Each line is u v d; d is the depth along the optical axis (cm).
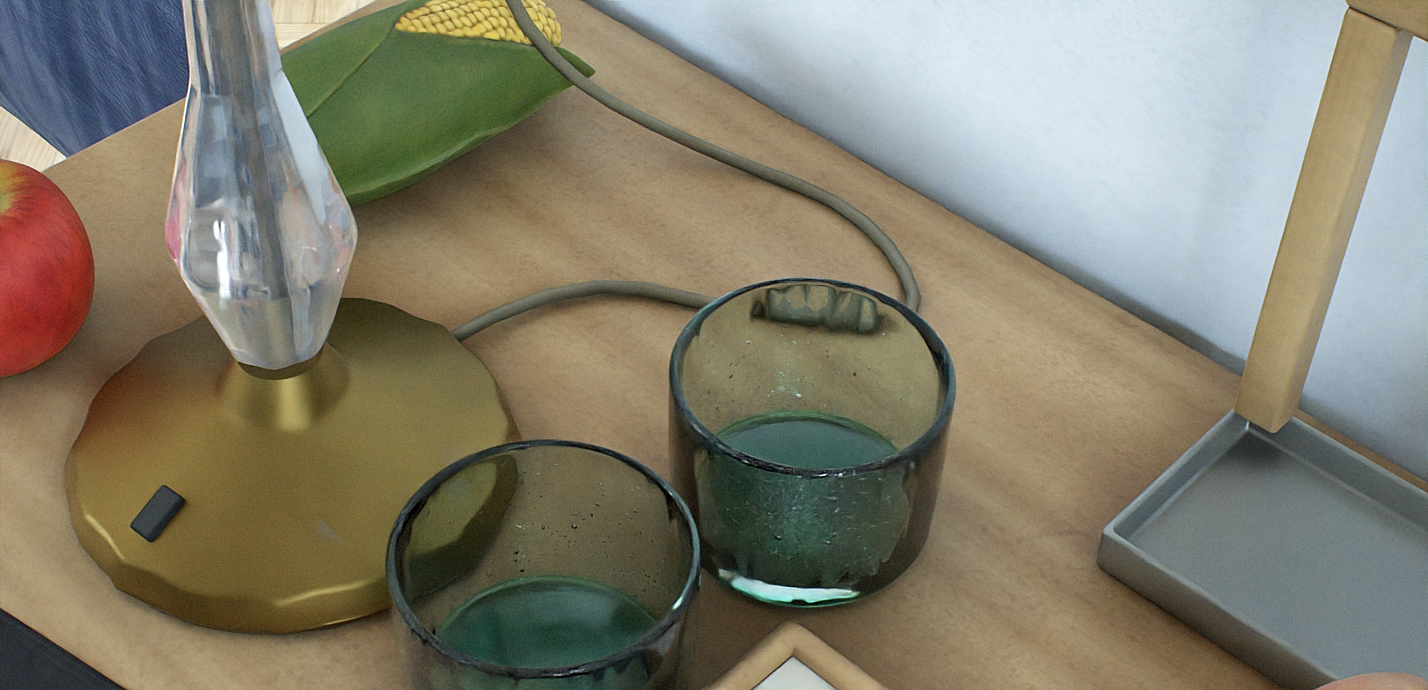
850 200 76.6
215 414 62.7
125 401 65.0
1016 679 60.7
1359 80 57.0
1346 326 67.8
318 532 61.1
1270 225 67.9
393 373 64.9
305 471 61.7
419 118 72.8
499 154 77.9
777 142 79.0
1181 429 68.5
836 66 78.6
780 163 78.0
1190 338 73.0
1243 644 61.0
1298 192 60.4
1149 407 69.2
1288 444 67.3
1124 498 66.1
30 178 66.9
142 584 61.2
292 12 215.4
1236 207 68.5
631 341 70.7
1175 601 62.2
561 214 75.4
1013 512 65.5
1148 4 66.9
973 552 64.3
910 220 75.9
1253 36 64.6
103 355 69.3
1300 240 61.2
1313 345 64.3
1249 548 64.4
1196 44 66.3
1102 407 69.1
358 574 60.8
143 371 66.0
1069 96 71.2
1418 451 68.4
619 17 86.4
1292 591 63.1
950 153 76.7
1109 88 69.8
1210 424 68.7
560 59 75.2
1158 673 61.1
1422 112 61.8
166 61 91.5
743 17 80.9
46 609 61.5
